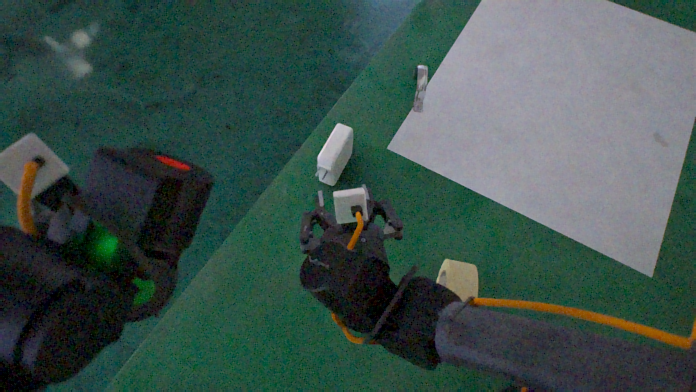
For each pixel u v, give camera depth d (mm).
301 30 2026
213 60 1939
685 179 768
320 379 617
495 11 951
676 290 679
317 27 2035
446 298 411
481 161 780
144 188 253
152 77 1893
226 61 1937
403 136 803
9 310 200
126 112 1808
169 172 266
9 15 2055
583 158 785
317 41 1996
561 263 697
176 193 273
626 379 281
